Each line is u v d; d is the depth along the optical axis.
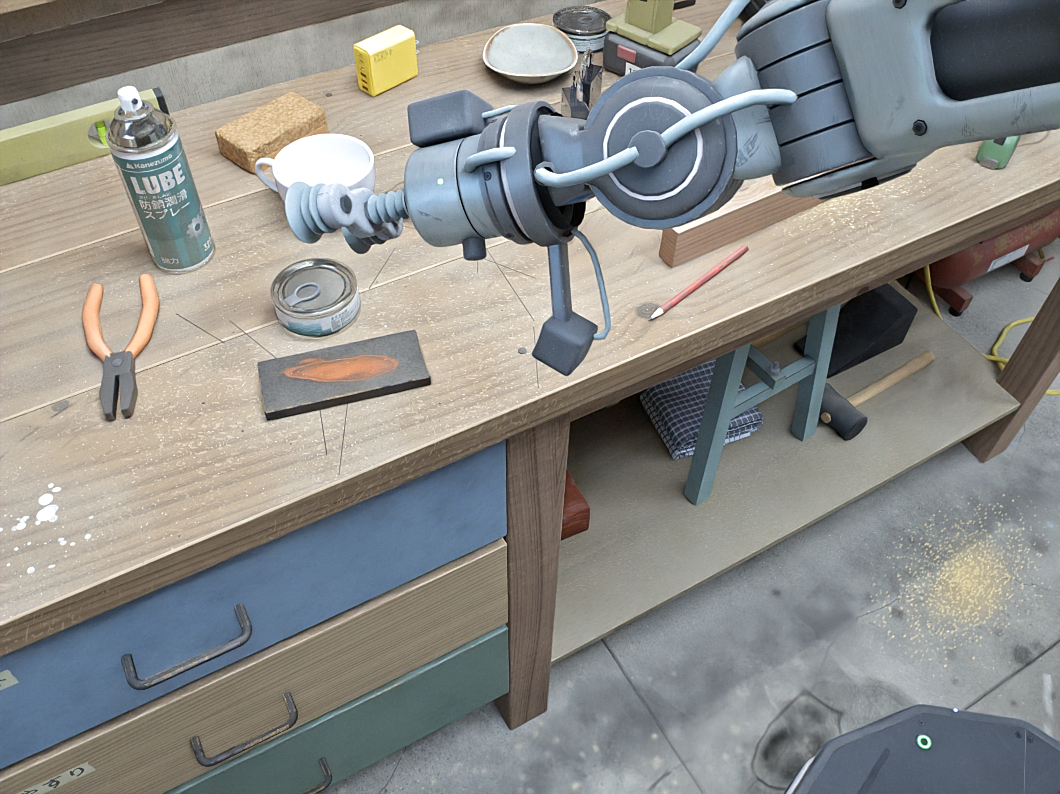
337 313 0.768
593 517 1.431
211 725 0.877
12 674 0.664
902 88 0.314
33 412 0.721
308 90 1.051
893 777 1.099
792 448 1.529
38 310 0.800
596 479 1.480
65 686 0.709
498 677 1.180
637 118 0.368
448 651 1.040
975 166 0.975
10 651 0.622
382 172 0.944
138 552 0.637
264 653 0.842
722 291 0.830
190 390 0.740
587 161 0.386
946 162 0.979
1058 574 1.583
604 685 1.439
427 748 1.367
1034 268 2.069
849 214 0.912
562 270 0.434
